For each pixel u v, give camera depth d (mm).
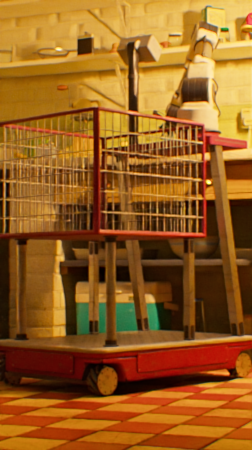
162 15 4574
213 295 4425
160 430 2410
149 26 4596
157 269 4530
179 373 3260
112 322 3085
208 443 2231
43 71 4695
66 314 4256
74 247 4345
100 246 4619
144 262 4050
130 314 4114
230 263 3493
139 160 3969
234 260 3509
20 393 3131
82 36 4509
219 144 3460
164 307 4186
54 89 4767
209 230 4445
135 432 2386
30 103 4816
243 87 4417
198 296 4451
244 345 3521
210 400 2962
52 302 4149
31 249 4196
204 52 3777
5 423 2531
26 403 2901
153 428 2439
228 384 3354
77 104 4244
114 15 4665
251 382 3412
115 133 4637
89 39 4486
